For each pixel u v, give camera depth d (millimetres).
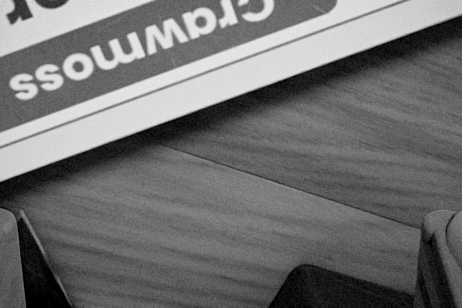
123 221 300
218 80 252
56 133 253
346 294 310
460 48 288
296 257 316
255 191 302
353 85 289
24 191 291
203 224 305
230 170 297
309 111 291
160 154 291
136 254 307
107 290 312
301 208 307
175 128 288
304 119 292
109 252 305
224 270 314
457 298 97
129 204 298
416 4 249
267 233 310
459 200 314
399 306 317
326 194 306
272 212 306
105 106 251
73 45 242
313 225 311
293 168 300
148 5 240
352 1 246
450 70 291
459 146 304
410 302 322
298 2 245
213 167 296
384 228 315
